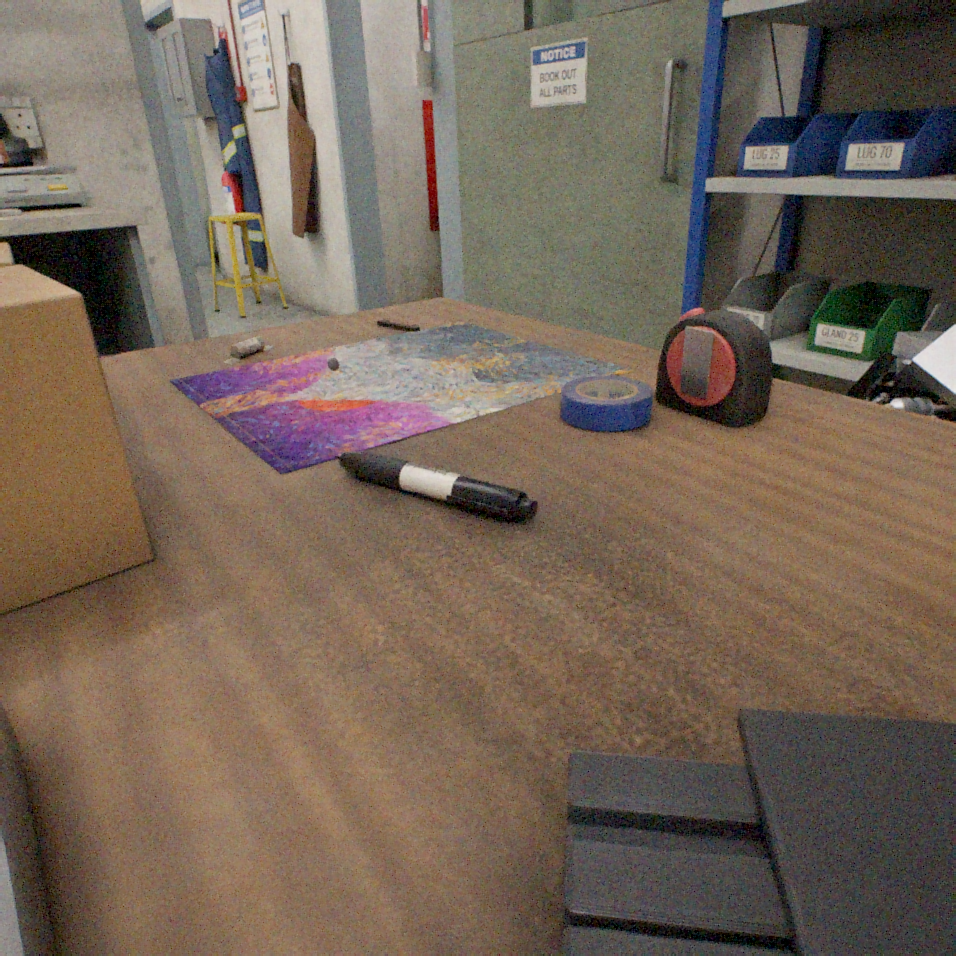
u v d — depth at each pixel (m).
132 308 1.818
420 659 0.259
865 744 0.157
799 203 1.961
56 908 0.178
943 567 0.302
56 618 0.291
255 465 0.426
